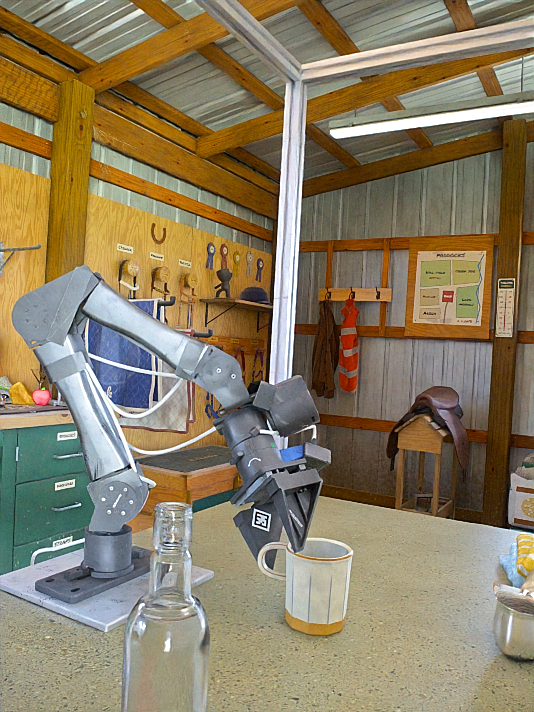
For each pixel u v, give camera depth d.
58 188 2.925
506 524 4.061
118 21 2.767
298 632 0.691
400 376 4.515
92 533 0.782
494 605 0.797
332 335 4.674
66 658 0.600
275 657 0.630
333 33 2.899
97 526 0.767
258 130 3.729
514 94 2.920
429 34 3.017
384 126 3.284
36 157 2.944
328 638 0.680
